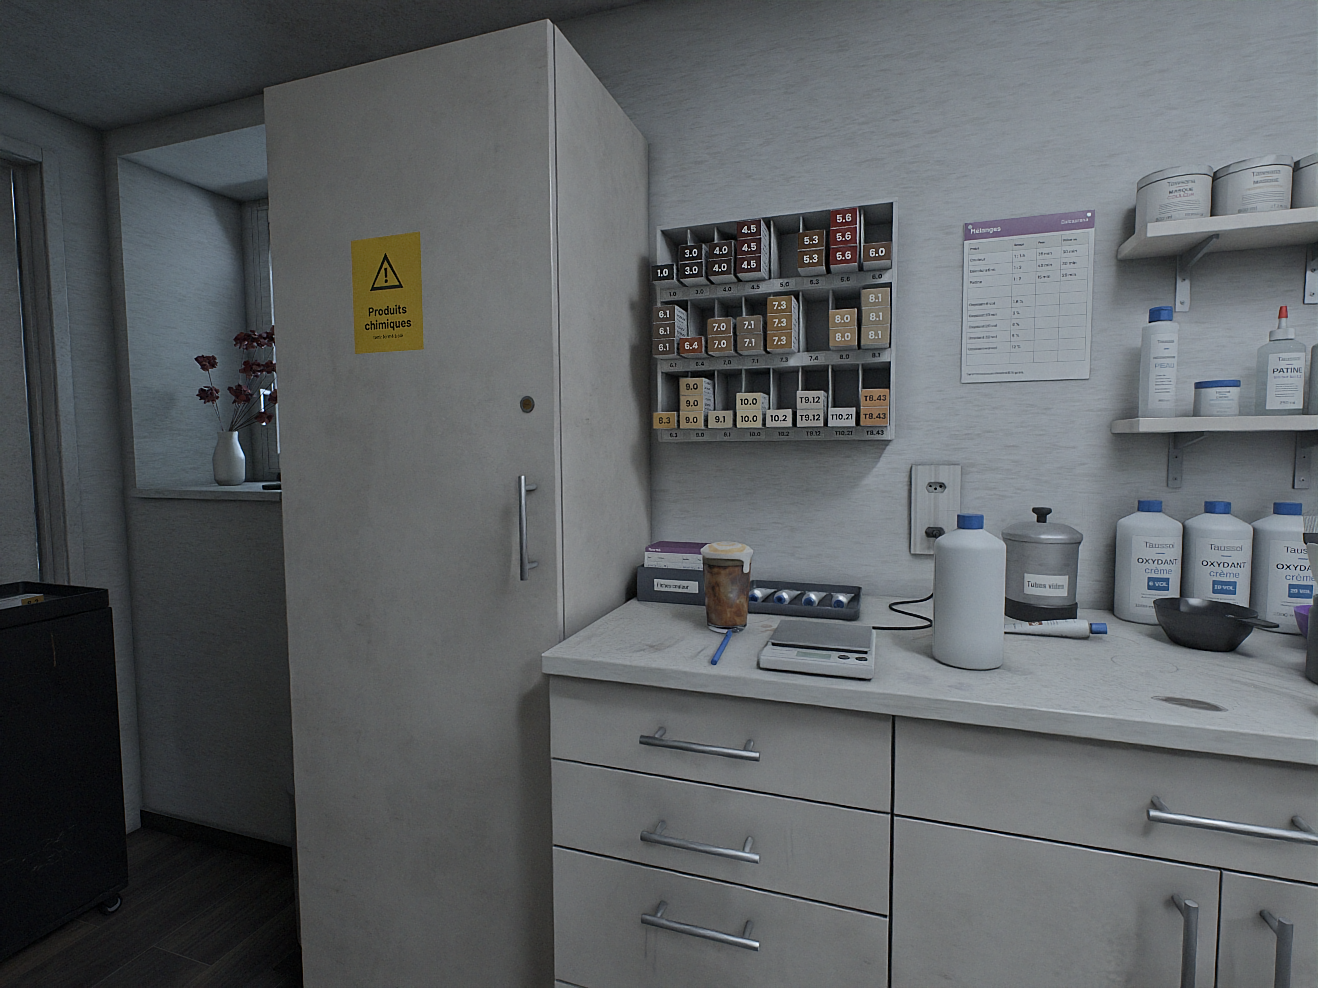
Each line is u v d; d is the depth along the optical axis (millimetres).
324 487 1220
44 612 1555
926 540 1294
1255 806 719
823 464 1362
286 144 1198
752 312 1370
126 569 2076
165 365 2122
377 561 1191
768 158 1360
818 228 1315
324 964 1297
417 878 1207
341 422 1198
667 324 1265
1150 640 1023
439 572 1148
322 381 1206
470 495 1117
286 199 1206
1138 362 1173
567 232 1084
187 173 2106
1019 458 1244
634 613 1210
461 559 1131
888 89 1277
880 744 845
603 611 1245
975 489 1272
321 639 1246
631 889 975
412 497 1157
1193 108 1124
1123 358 1180
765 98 1354
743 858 868
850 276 1203
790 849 892
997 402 1250
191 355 2201
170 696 2055
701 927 903
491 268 1076
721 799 920
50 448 1904
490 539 1110
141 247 2049
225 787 2000
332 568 1226
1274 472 1120
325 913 1287
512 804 1129
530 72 1032
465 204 1085
